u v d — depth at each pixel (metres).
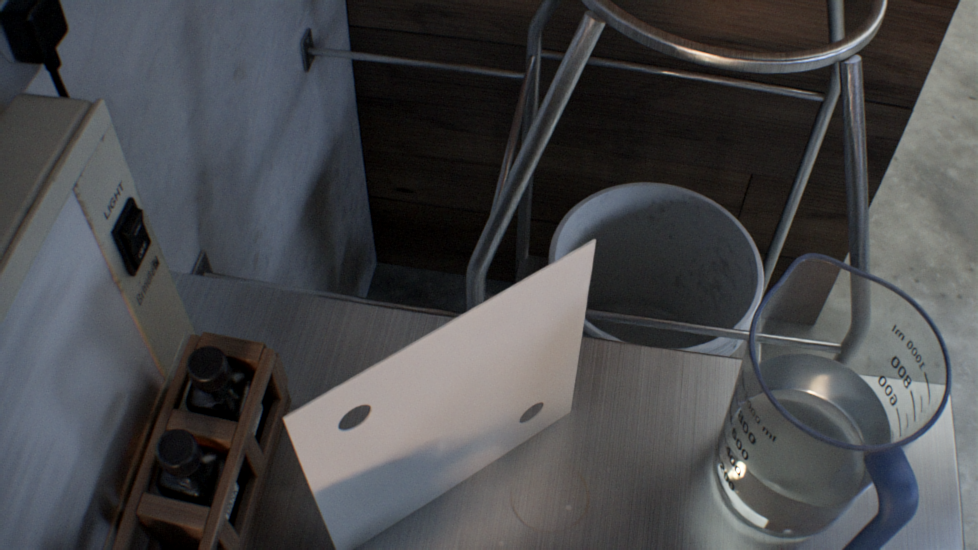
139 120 0.753
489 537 0.582
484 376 0.522
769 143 1.444
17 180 0.424
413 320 0.677
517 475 0.611
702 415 0.652
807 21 1.259
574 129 1.468
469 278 0.881
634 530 0.594
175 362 0.611
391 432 0.494
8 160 0.432
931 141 2.165
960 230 1.995
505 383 0.546
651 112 1.423
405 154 1.555
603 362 0.671
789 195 1.284
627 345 0.682
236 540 0.534
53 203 0.428
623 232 1.275
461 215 1.658
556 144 1.498
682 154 1.484
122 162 0.498
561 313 0.531
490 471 0.610
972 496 1.594
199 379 0.527
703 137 1.451
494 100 1.438
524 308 0.498
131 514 0.495
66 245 0.452
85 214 0.466
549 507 0.599
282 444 0.605
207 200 0.935
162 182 0.820
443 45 1.362
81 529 0.492
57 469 0.461
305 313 0.671
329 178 1.386
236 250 1.041
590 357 0.673
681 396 0.660
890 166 2.096
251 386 0.557
